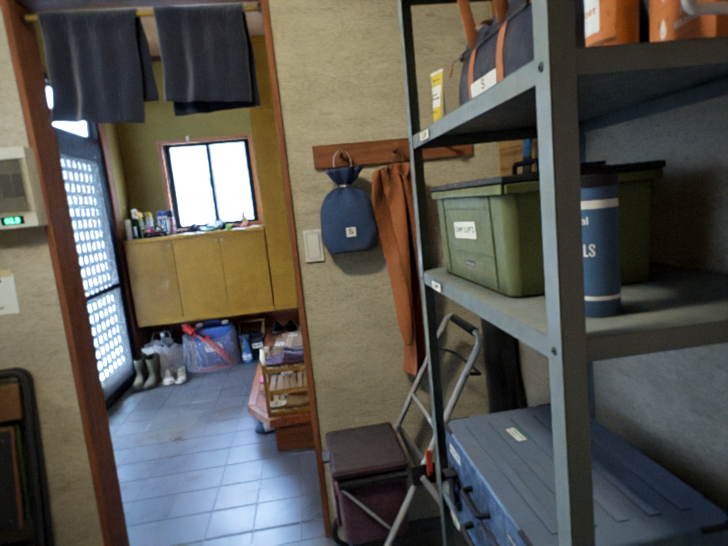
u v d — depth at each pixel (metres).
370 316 1.893
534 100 0.913
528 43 0.838
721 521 0.832
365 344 1.905
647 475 0.970
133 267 4.142
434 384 1.399
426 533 1.943
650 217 0.908
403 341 1.924
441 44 1.800
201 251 4.199
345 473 1.513
